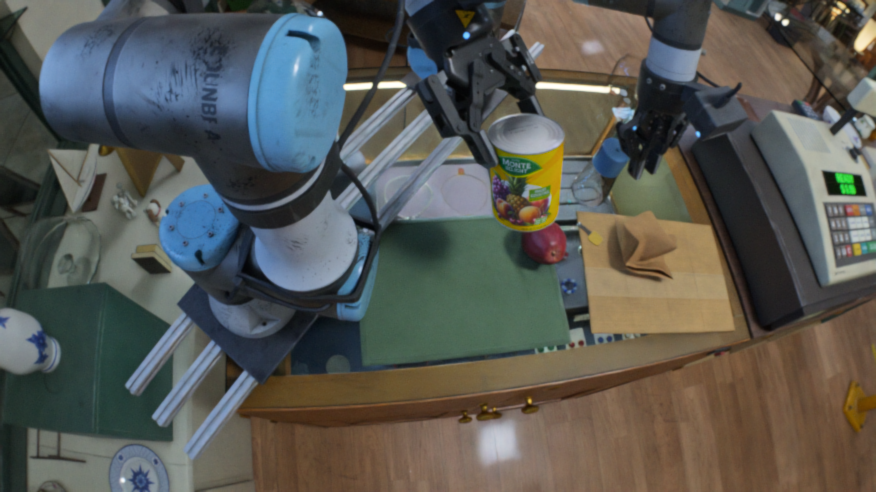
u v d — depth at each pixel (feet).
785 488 4.056
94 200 3.347
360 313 1.258
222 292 1.351
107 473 2.338
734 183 2.127
